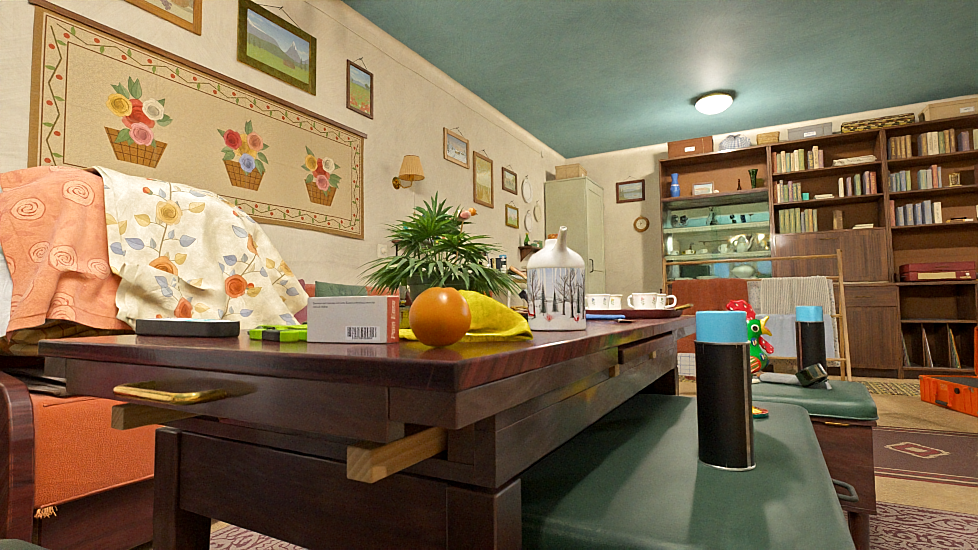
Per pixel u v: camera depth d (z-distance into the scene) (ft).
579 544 1.595
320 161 8.955
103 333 4.296
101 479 3.935
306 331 1.730
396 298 1.606
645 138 17.494
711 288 10.982
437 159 12.216
